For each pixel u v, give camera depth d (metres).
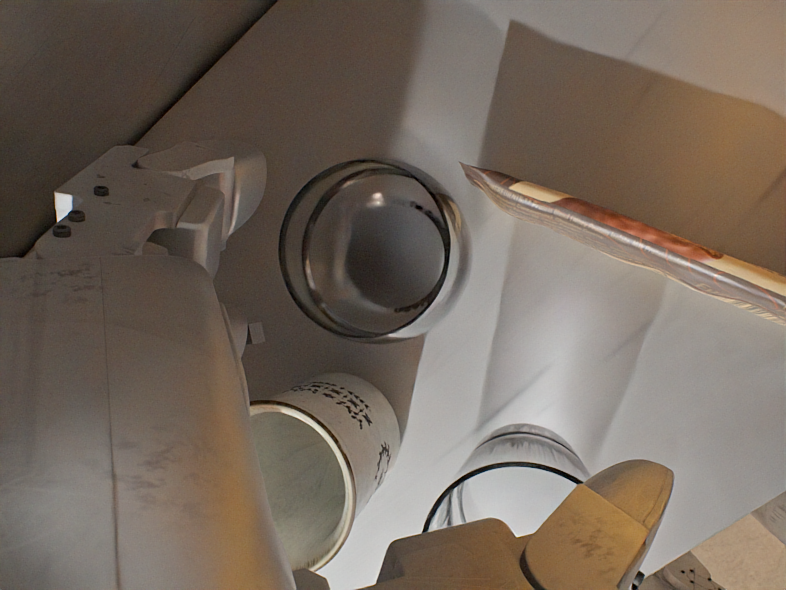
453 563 0.087
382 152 0.326
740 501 0.286
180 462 0.061
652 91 0.292
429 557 0.087
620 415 0.299
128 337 0.071
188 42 0.328
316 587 0.083
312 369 0.339
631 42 0.294
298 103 0.337
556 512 0.101
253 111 0.344
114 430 0.060
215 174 0.145
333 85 0.332
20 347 0.065
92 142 0.345
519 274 0.309
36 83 0.284
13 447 0.056
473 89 0.313
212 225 0.118
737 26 0.282
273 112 0.341
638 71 0.293
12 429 0.057
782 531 0.362
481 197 0.313
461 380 0.318
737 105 0.283
